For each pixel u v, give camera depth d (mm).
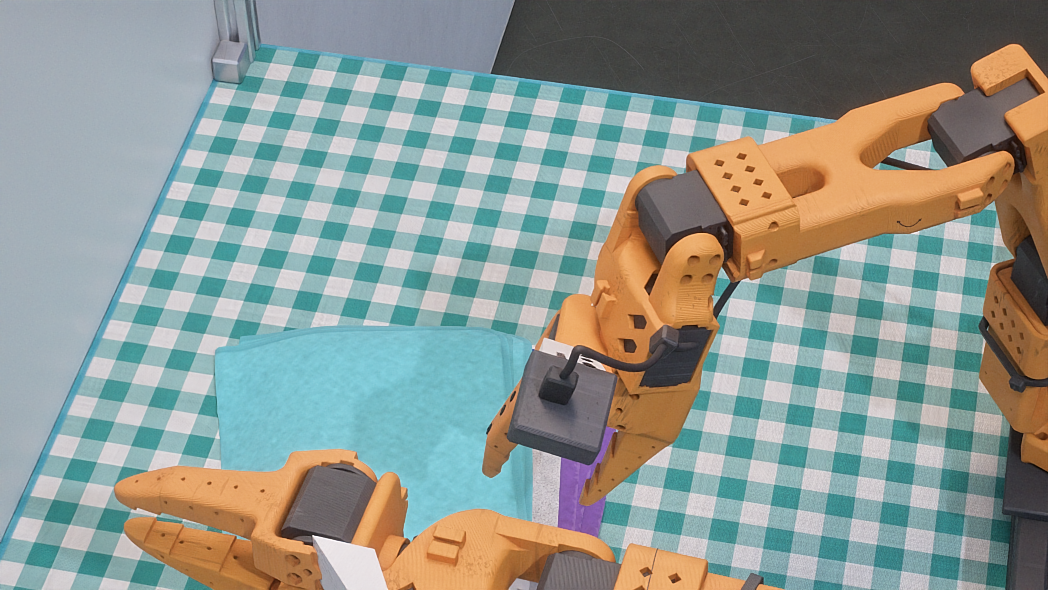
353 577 754
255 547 781
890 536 1162
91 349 1255
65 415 1223
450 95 1392
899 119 972
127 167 1273
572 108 1383
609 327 963
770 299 1274
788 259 941
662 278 928
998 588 1139
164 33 1302
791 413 1218
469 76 1404
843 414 1217
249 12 1391
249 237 1312
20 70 1101
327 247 1306
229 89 1398
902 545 1158
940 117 970
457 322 1265
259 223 1320
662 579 780
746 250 927
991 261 1292
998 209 1054
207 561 821
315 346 1224
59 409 1223
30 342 1166
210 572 821
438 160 1353
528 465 1169
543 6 2833
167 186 1341
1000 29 2792
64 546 1164
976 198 944
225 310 1274
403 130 1371
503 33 2786
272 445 1183
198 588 1145
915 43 2777
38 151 1139
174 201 1333
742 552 1156
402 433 1181
